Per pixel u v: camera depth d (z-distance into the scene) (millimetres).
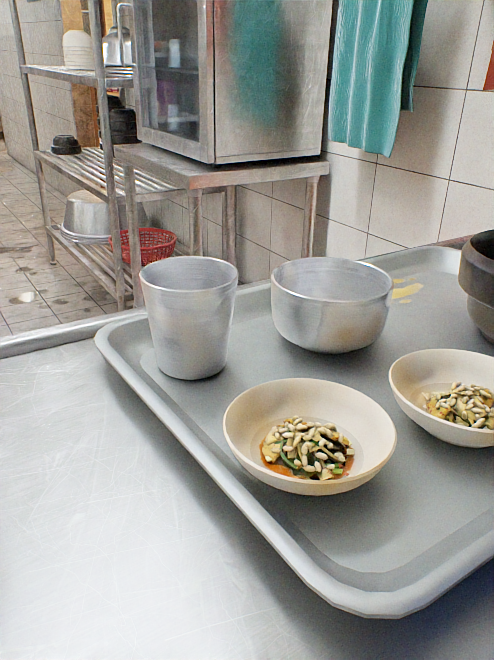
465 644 239
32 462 335
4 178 4964
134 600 254
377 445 325
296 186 1877
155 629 241
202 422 369
